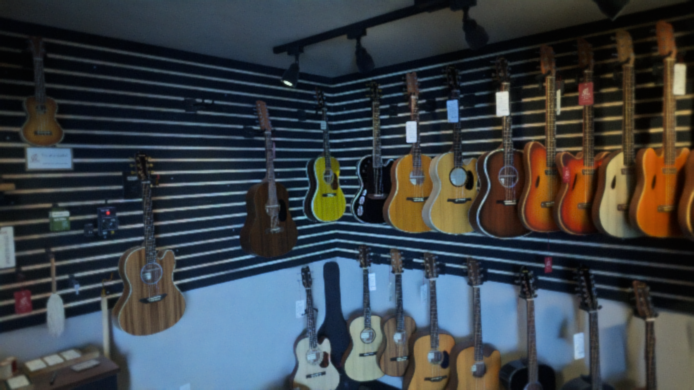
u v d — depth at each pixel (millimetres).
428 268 3019
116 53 2569
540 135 2700
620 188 2153
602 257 2513
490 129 2908
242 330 3244
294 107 3530
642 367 2430
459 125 2738
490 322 3005
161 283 2561
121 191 2603
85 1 2013
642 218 2028
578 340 2308
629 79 2126
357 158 3704
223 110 3075
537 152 2372
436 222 2711
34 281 2316
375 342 3415
